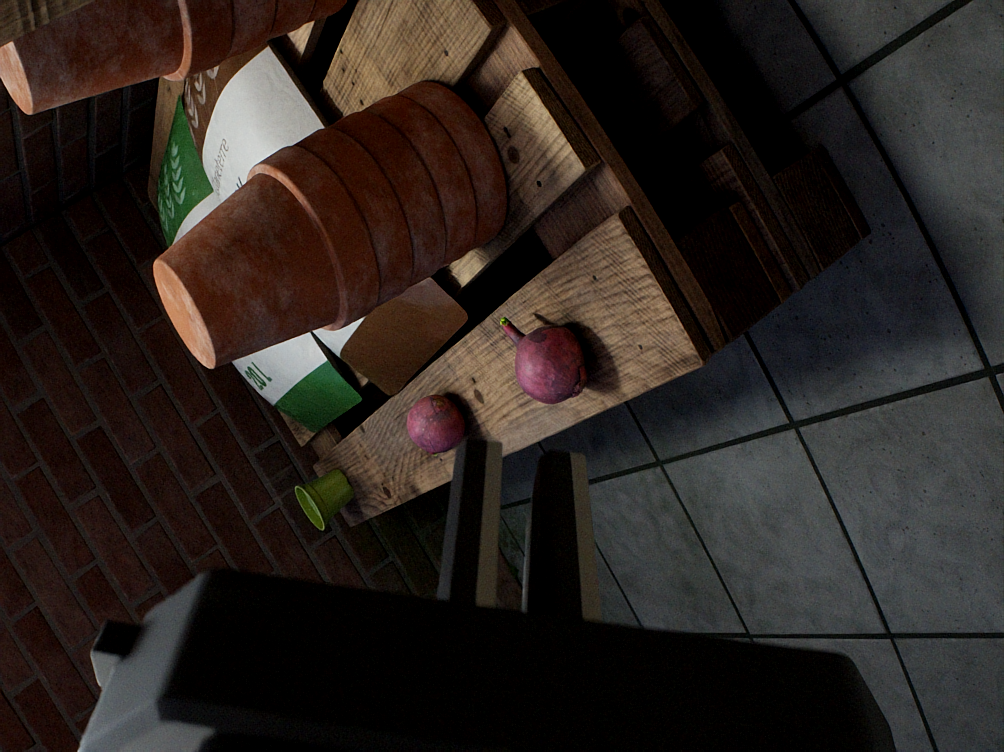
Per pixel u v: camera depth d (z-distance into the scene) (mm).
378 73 873
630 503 1474
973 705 993
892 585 1032
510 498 1849
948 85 632
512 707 107
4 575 1713
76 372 1784
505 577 2022
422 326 1041
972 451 824
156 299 1842
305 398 1475
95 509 1776
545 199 775
